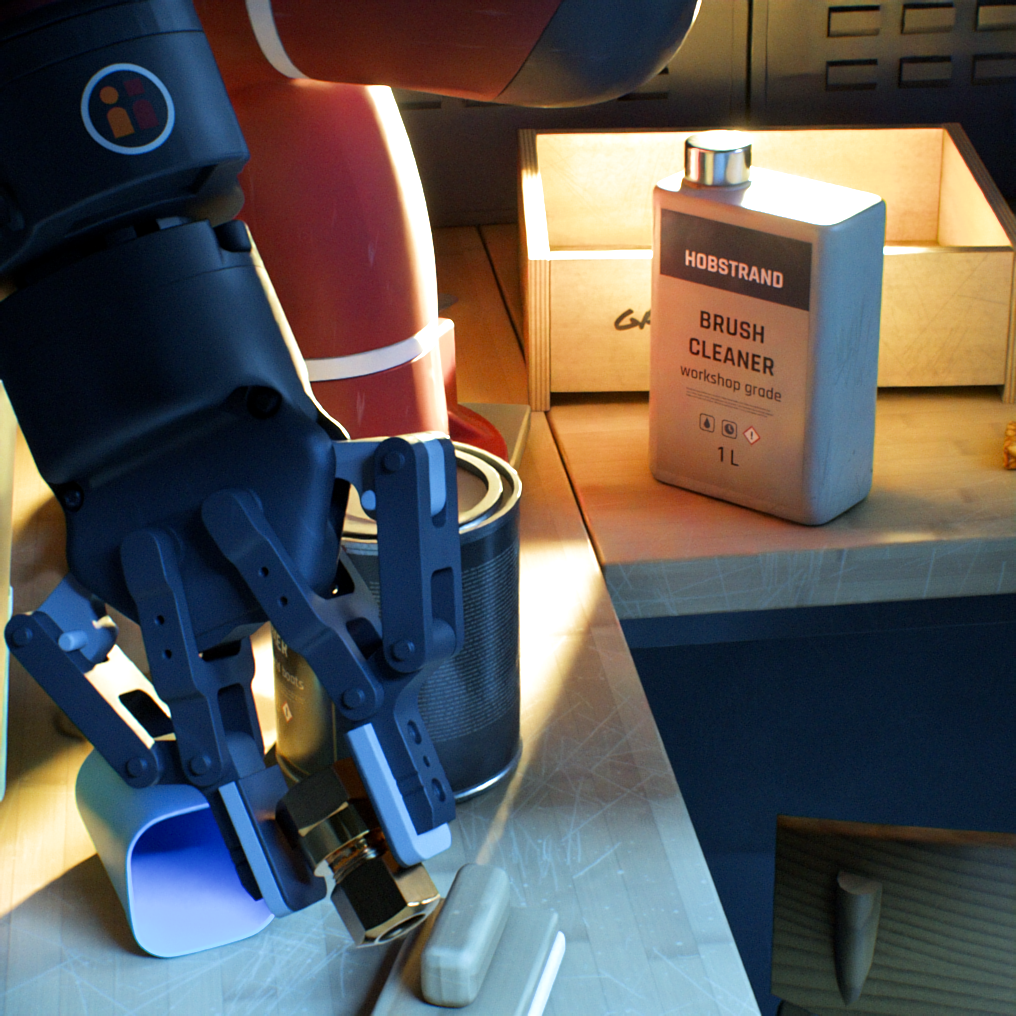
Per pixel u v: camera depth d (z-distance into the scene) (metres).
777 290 1.392
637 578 1.407
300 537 0.689
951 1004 1.408
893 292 1.557
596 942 1.087
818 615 1.479
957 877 1.376
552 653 1.310
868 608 1.481
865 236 1.389
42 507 1.466
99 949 1.085
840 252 1.373
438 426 1.435
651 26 1.176
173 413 0.677
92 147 0.653
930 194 1.784
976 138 1.902
